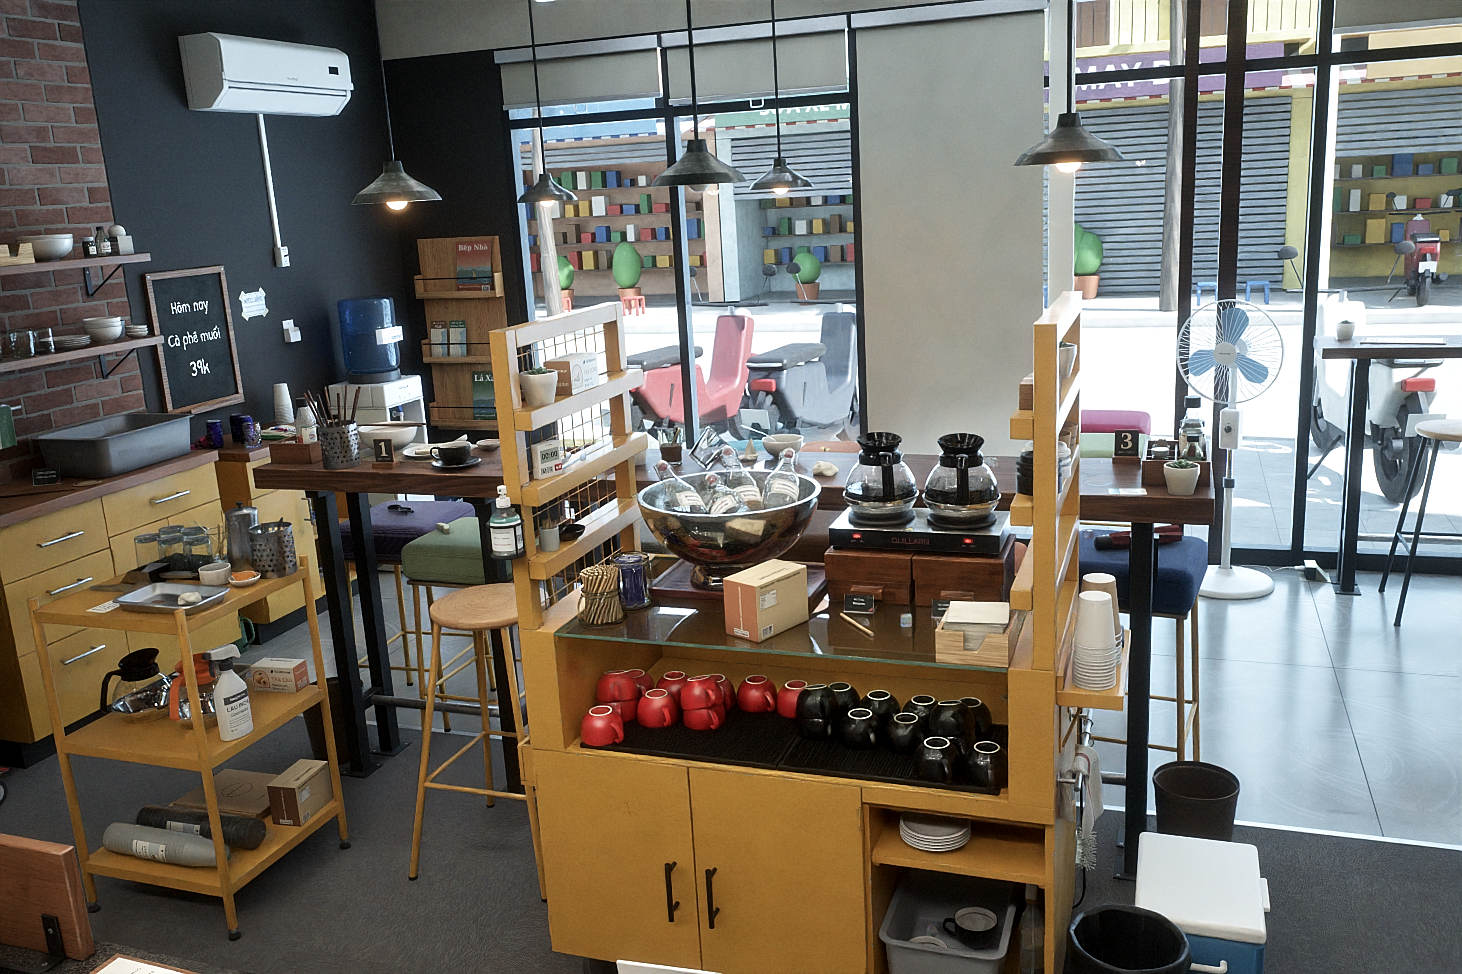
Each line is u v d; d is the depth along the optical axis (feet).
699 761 8.419
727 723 8.945
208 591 10.212
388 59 21.020
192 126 17.186
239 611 17.198
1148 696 10.035
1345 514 16.666
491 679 15.097
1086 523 18.186
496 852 11.409
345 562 13.913
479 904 10.584
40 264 14.025
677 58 19.191
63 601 10.356
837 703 8.605
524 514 8.369
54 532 13.717
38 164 14.907
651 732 8.859
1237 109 16.684
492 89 20.499
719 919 8.612
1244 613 16.307
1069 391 7.803
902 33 17.960
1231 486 17.026
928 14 17.683
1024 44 17.434
